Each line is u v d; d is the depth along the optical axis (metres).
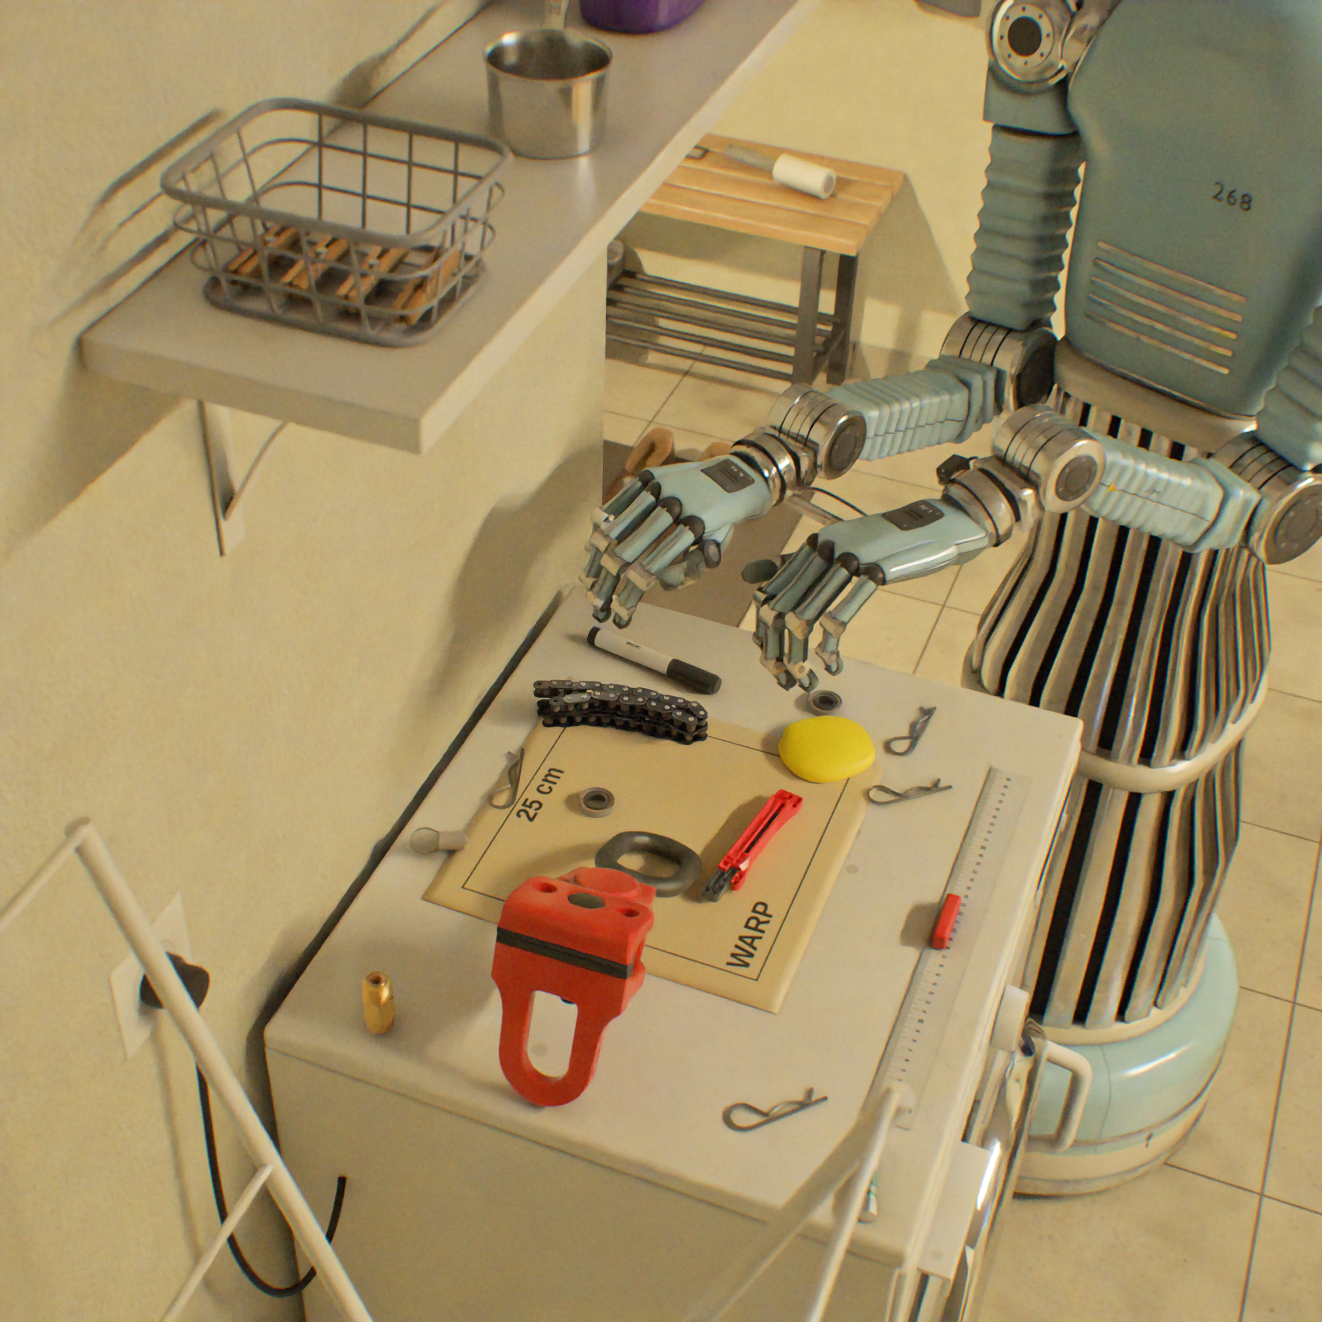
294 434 1.260
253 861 1.370
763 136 3.559
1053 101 1.715
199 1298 1.483
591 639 1.775
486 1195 1.449
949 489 1.494
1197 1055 2.238
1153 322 1.732
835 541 1.460
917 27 3.328
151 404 1.087
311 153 1.173
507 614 1.739
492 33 1.324
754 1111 1.384
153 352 0.990
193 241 1.084
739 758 1.669
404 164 1.062
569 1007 1.453
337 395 0.964
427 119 1.215
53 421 1.003
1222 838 2.110
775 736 1.693
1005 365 1.815
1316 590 3.302
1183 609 1.876
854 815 1.619
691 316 3.839
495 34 1.323
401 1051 1.416
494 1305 1.543
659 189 3.396
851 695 1.741
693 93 1.258
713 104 1.260
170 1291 1.428
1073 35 1.670
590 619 1.814
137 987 1.249
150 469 1.104
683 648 1.785
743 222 3.322
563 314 1.675
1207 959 2.325
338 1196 1.503
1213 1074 2.325
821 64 3.434
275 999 1.471
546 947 1.349
